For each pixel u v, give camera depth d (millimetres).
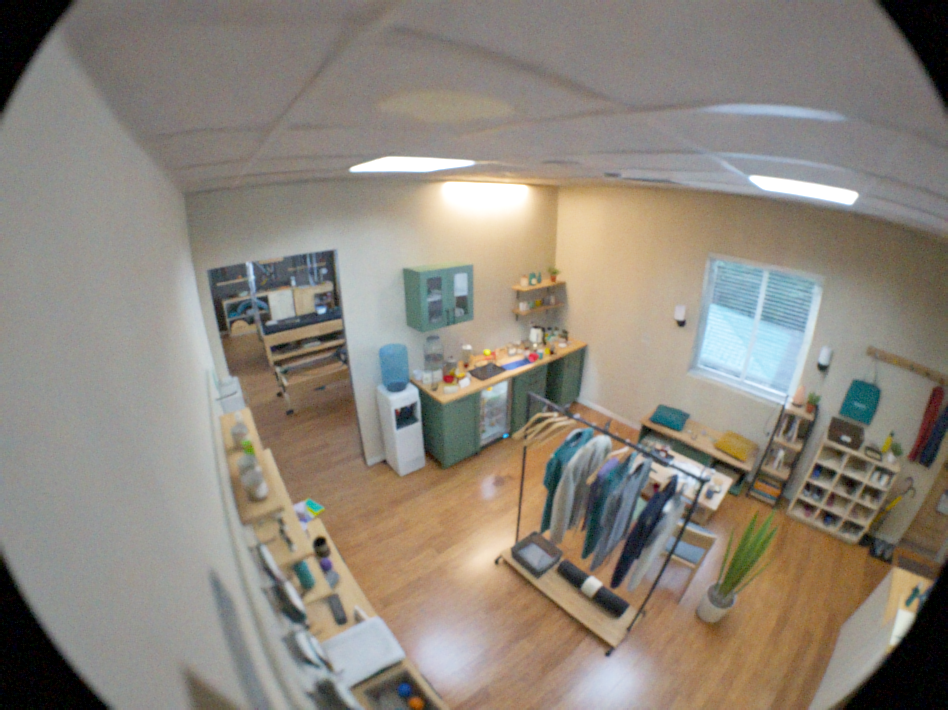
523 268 4511
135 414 401
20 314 138
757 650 1559
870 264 2012
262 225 2557
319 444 4121
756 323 3126
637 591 2308
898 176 531
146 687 112
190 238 2223
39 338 167
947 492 1278
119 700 67
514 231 4251
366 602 1596
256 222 2519
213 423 1304
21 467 103
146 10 167
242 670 334
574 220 4473
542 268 4735
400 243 3383
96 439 246
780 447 2960
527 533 2969
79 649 68
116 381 353
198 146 814
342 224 2979
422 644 1993
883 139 369
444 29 371
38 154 146
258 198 2474
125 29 175
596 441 2011
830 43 198
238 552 760
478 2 303
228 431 1486
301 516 1863
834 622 1447
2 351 107
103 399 294
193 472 684
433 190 3437
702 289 3411
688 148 1061
